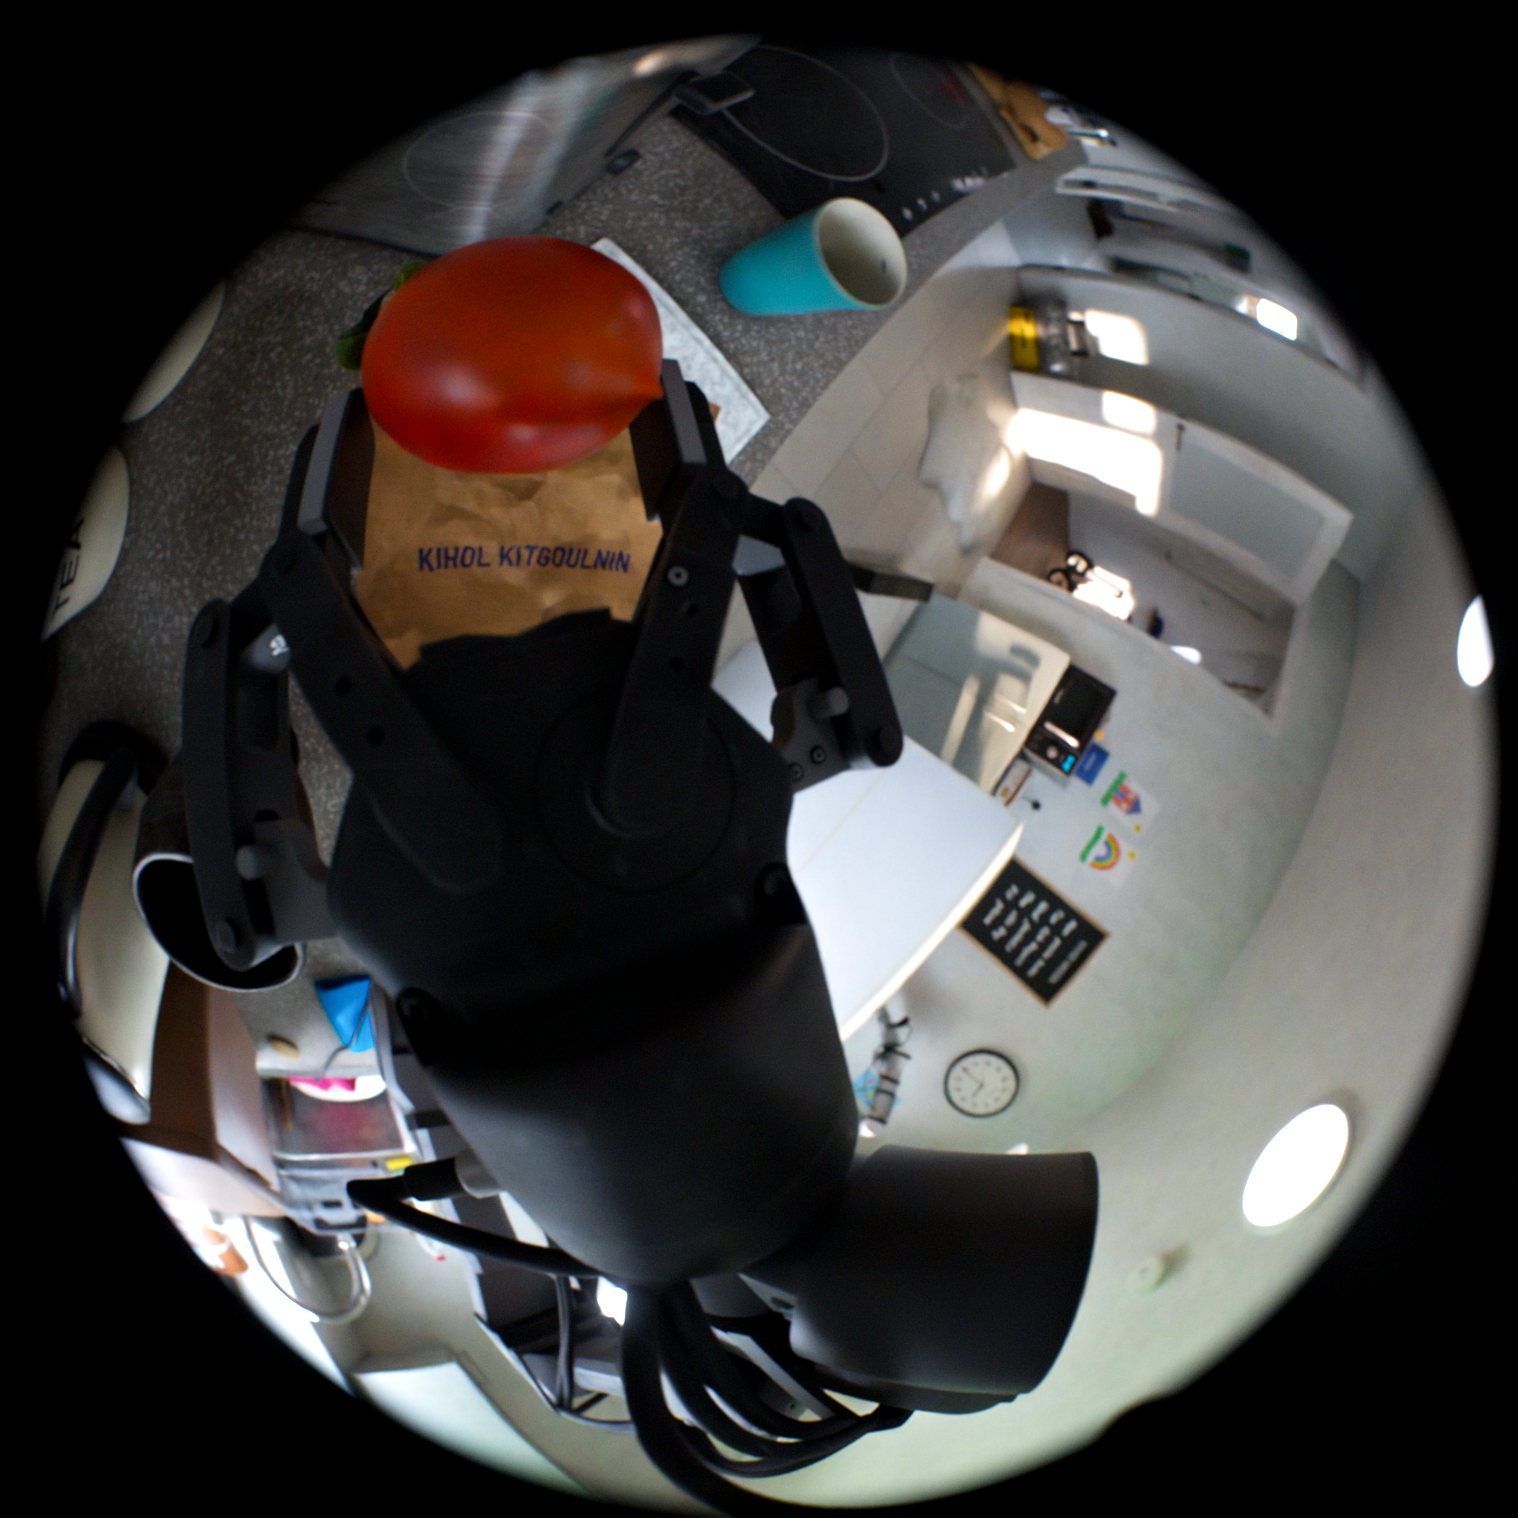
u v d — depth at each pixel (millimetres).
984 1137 1722
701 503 70
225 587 104
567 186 60
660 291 170
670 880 66
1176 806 1540
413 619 207
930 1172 57
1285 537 870
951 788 1074
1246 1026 805
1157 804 1605
